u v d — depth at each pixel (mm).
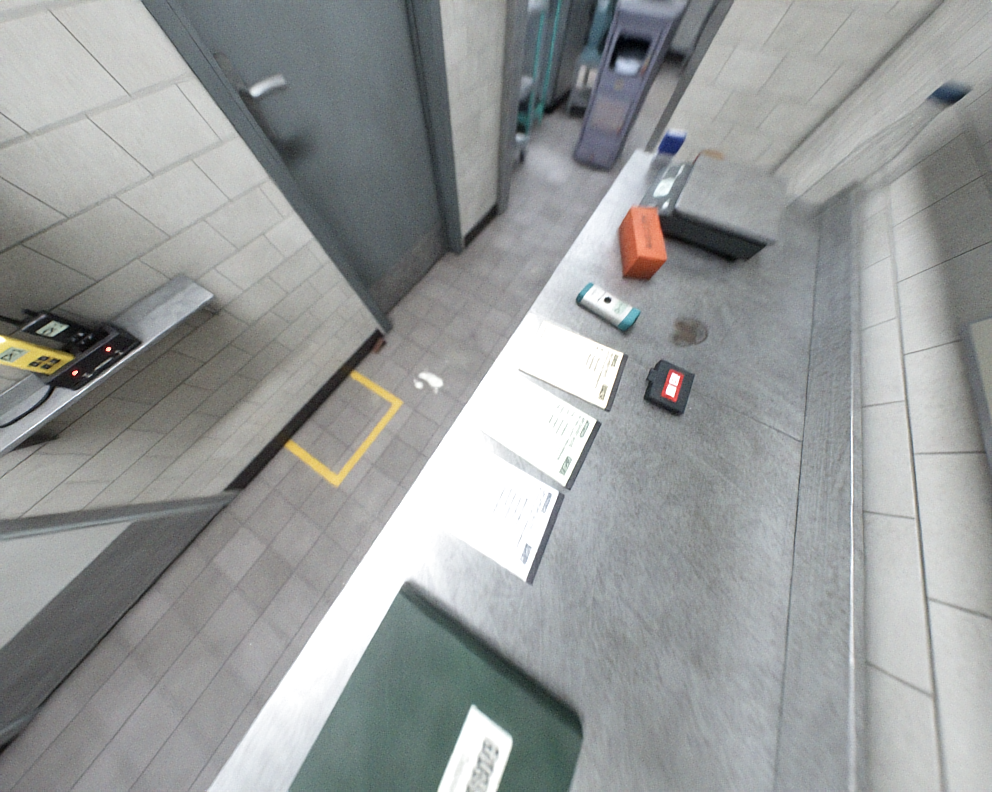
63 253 496
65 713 891
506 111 1437
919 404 331
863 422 373
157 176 546
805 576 330
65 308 530
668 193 613
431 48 934
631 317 481
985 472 262
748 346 494
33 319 474
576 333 504
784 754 273
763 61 904
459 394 1397
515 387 447
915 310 387
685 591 335
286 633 983
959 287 355
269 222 760
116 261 556
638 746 279
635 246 527
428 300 1667
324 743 262
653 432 422
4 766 840
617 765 273
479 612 325
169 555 1033
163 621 994
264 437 1147
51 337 498
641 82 1787
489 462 395
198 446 911
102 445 687
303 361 1123
